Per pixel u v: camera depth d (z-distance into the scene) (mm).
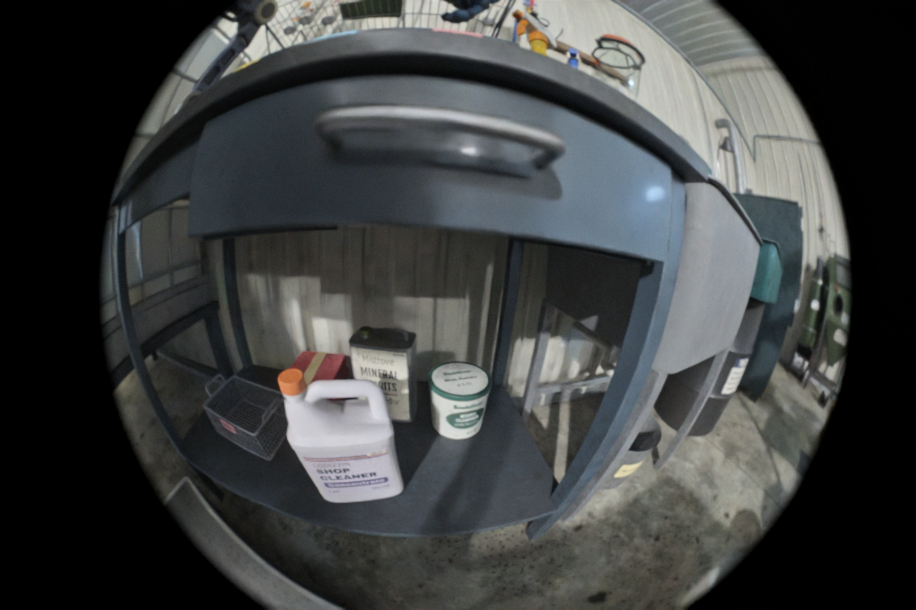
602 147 155
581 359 1051
